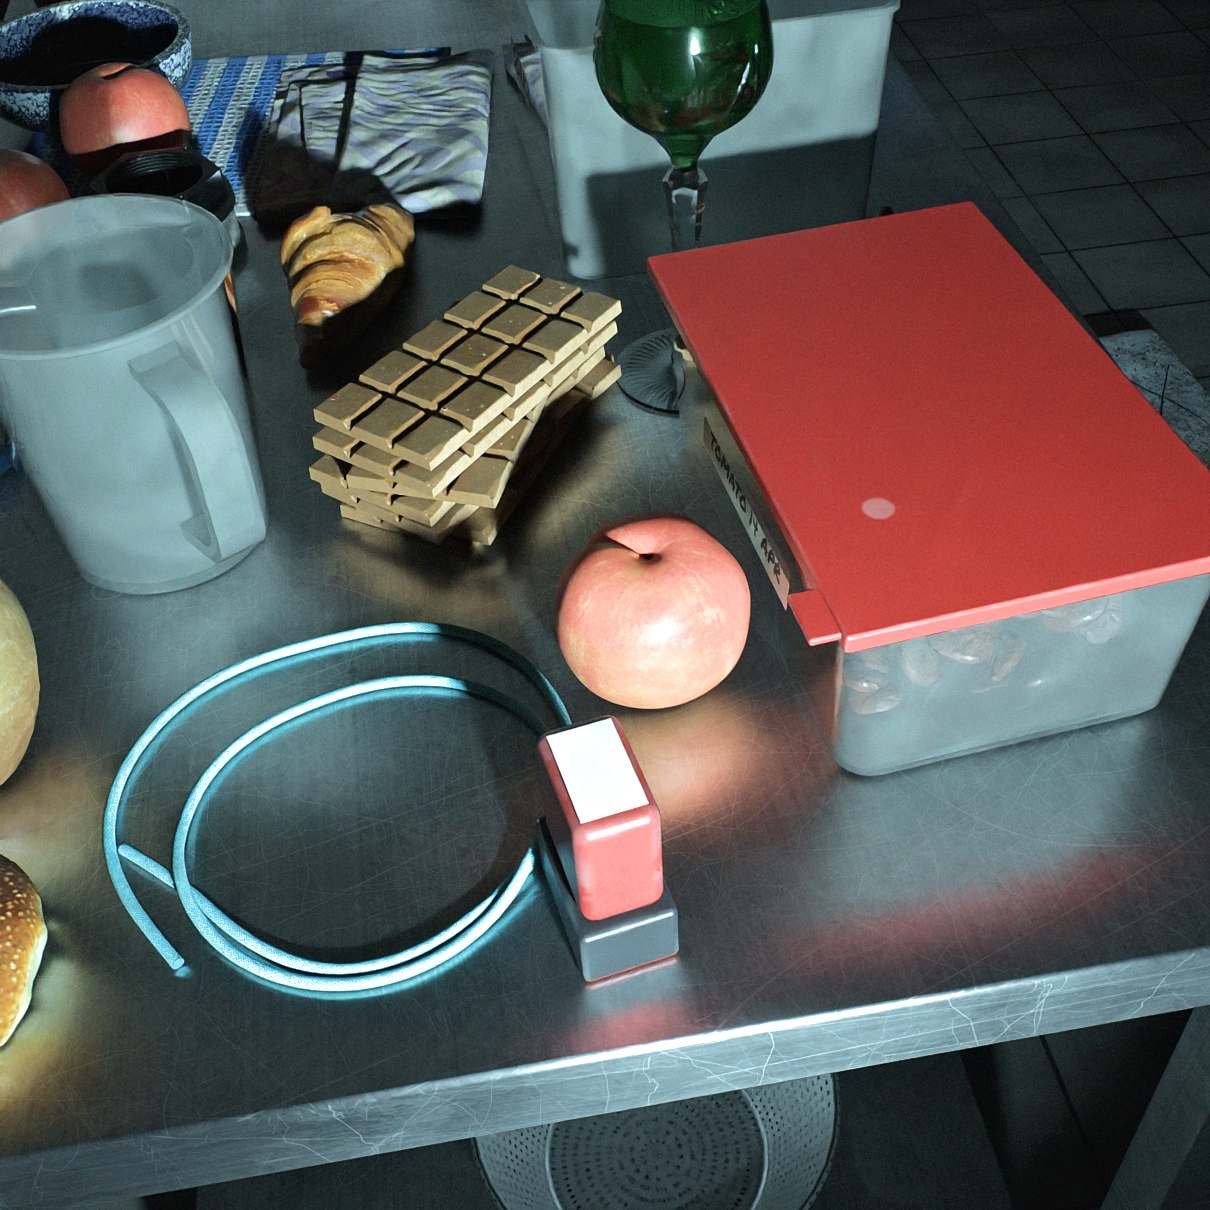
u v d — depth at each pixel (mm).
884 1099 1196
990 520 554
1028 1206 1361
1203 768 595
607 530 610
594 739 508
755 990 531
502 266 894
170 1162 516
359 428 693
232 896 571
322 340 813
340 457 700
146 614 687
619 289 870
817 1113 1093
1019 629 592
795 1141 1118
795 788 597
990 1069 1460
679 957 542
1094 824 577
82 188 984
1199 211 2614
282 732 630
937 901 555
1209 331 2349
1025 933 543
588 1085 527
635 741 618
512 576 695
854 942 544
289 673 655
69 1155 500
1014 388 613
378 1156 1180
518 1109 531
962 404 606
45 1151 499
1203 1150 724
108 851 583
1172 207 2628
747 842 578
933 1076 1208
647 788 495
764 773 603
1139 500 558
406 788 605
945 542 546
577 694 639
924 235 703
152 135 934
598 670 594
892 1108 1190
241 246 912
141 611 688
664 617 578
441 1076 512
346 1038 525
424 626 667
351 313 819
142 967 549
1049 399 606
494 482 684
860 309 660
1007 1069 1459
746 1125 1162
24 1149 500
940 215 715
